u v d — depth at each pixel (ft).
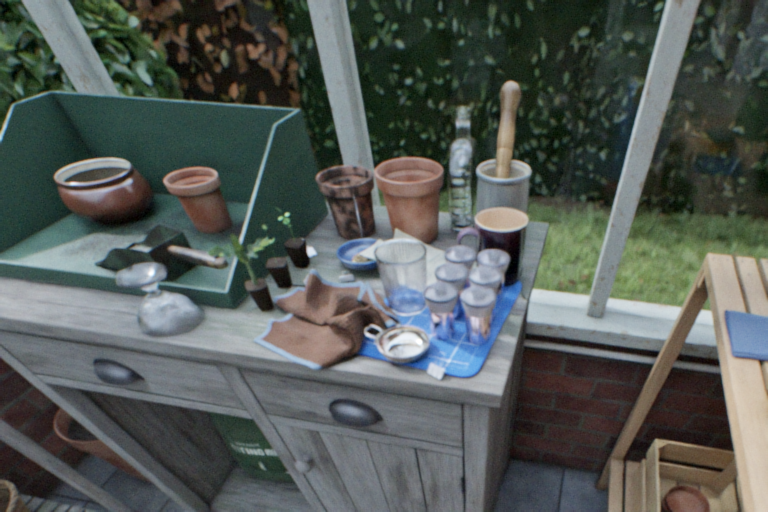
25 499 4.202
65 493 5.040
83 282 2.301
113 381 2.441
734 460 3.824
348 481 3.007
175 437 3.989
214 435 4.471
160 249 2.233
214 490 4.620
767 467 1.683
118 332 2.103
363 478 2.918
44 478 4.961
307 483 3.179
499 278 1.936
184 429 4.073
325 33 2.416
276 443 2.774
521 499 4.975
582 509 4.892
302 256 2.397
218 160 2.737
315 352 1.972
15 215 2.564
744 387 1.958
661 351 3.335
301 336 2.033
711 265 2.605
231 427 3.979
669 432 4.354
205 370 2.285
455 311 2.093
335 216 2.559
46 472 4.969
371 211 2.591
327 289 2.242
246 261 2.013
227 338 2.074
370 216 2.600
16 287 2.346
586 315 3.537
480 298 1.840
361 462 2.739
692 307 2.936
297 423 2.514
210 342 2.055
